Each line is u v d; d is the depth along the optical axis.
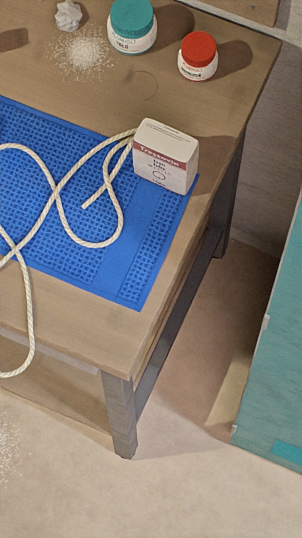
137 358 1.733
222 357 2.652
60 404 2.395
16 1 1.931
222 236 2.587
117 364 1.718
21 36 1.908
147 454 2.578
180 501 2.542
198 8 1.959
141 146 1.709
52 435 2.594
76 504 2.541
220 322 2.680
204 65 1.835
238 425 2.332
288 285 1.514
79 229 1.788
